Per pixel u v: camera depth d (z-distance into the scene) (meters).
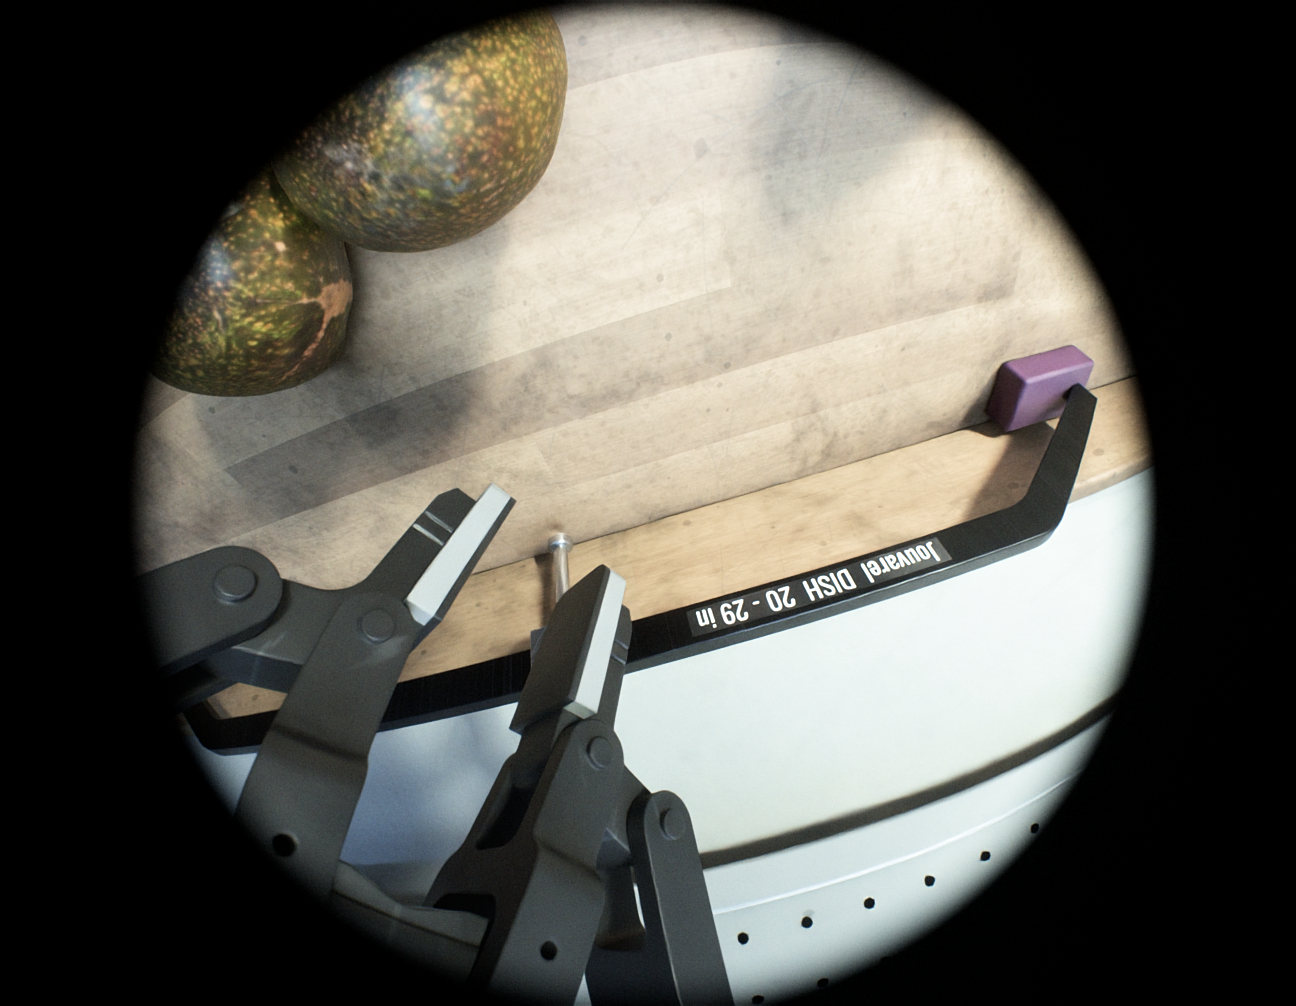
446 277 0.164
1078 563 0.219
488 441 0.223
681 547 0.268
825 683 0.218
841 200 0.166
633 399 0.220
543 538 0.282
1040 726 0.177
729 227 0.169
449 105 0.071
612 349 0.199
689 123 0.141
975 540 0.189
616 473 0.253
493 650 0.252
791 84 0.134
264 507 0.225
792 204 0.165
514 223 0.155
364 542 0.258
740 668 0.234
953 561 0.186
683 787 0.203
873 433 0.265
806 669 0.225
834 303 0.200
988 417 0.272
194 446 0.190
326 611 0.062
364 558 0.268
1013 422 0.247
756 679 0.228
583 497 0.262
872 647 0.224
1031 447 0.251
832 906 0.147
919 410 0.257
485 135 0.078
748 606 0.197
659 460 0.252
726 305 0.193
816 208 0.168
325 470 0.217
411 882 0.197
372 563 0.272
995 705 0.189
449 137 0.075
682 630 0.197
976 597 0.225
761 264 0.182
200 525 0.224
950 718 0.192
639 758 0.217
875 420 0.258
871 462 0.275
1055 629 0.202
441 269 0.162
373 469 0.222
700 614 0.200
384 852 0.209
